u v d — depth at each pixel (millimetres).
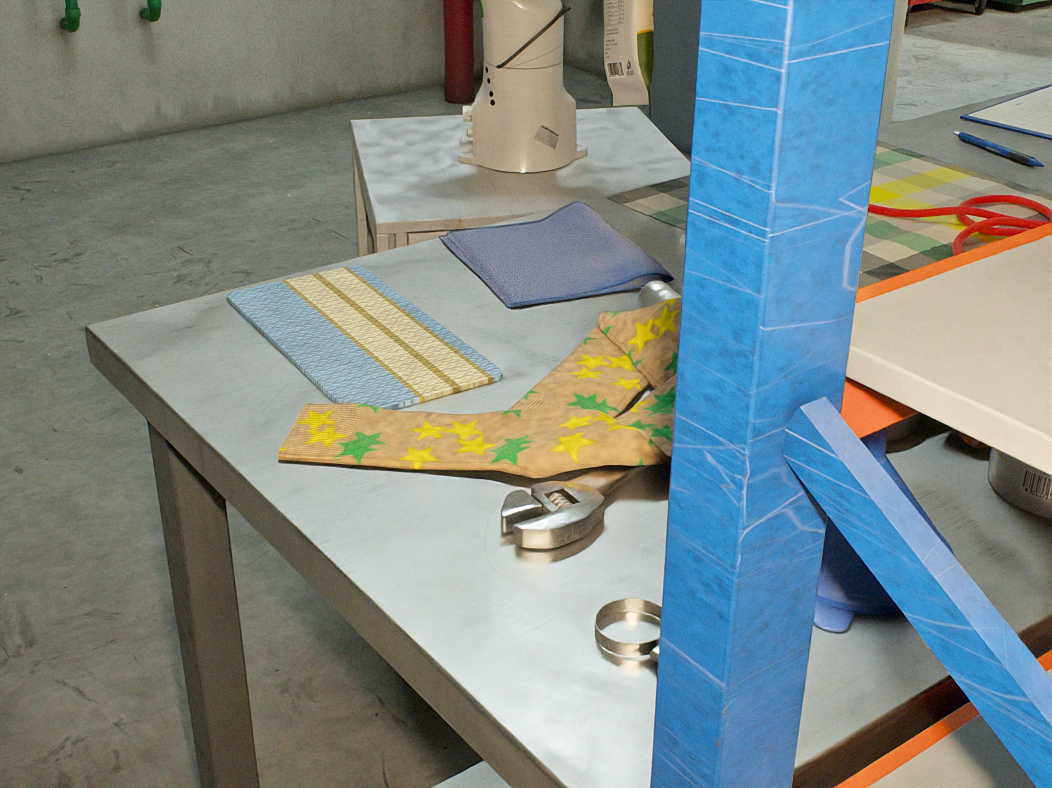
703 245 410
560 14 1764
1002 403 398
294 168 4123
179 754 1839
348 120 4594
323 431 915
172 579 1182
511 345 1052
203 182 3998
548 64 1788
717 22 379
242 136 4418
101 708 1921
